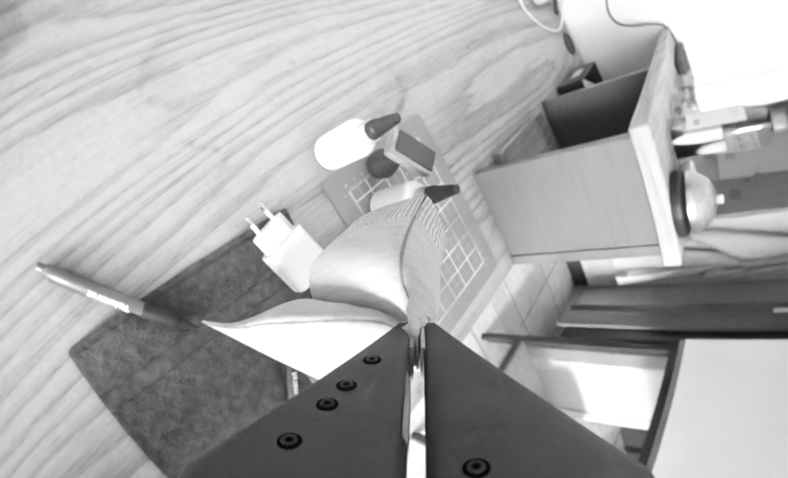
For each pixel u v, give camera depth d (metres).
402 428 0.072
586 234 0.471
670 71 0.528
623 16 0.752
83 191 0.240
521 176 0.482
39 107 0.213
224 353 0.303
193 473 0.054
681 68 0.583
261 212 0.338
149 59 0.273
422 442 1.340
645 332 1.535
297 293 0.352
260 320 0.152
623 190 0.401
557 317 2.176
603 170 0.404
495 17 0.622
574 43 0.866
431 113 0.489
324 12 0.391
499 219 0.551
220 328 0.194
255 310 0.325
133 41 0.262
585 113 0.649
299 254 0.326
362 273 0.139
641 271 1.777
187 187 0.295
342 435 0.066
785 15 0.475
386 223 0.156
